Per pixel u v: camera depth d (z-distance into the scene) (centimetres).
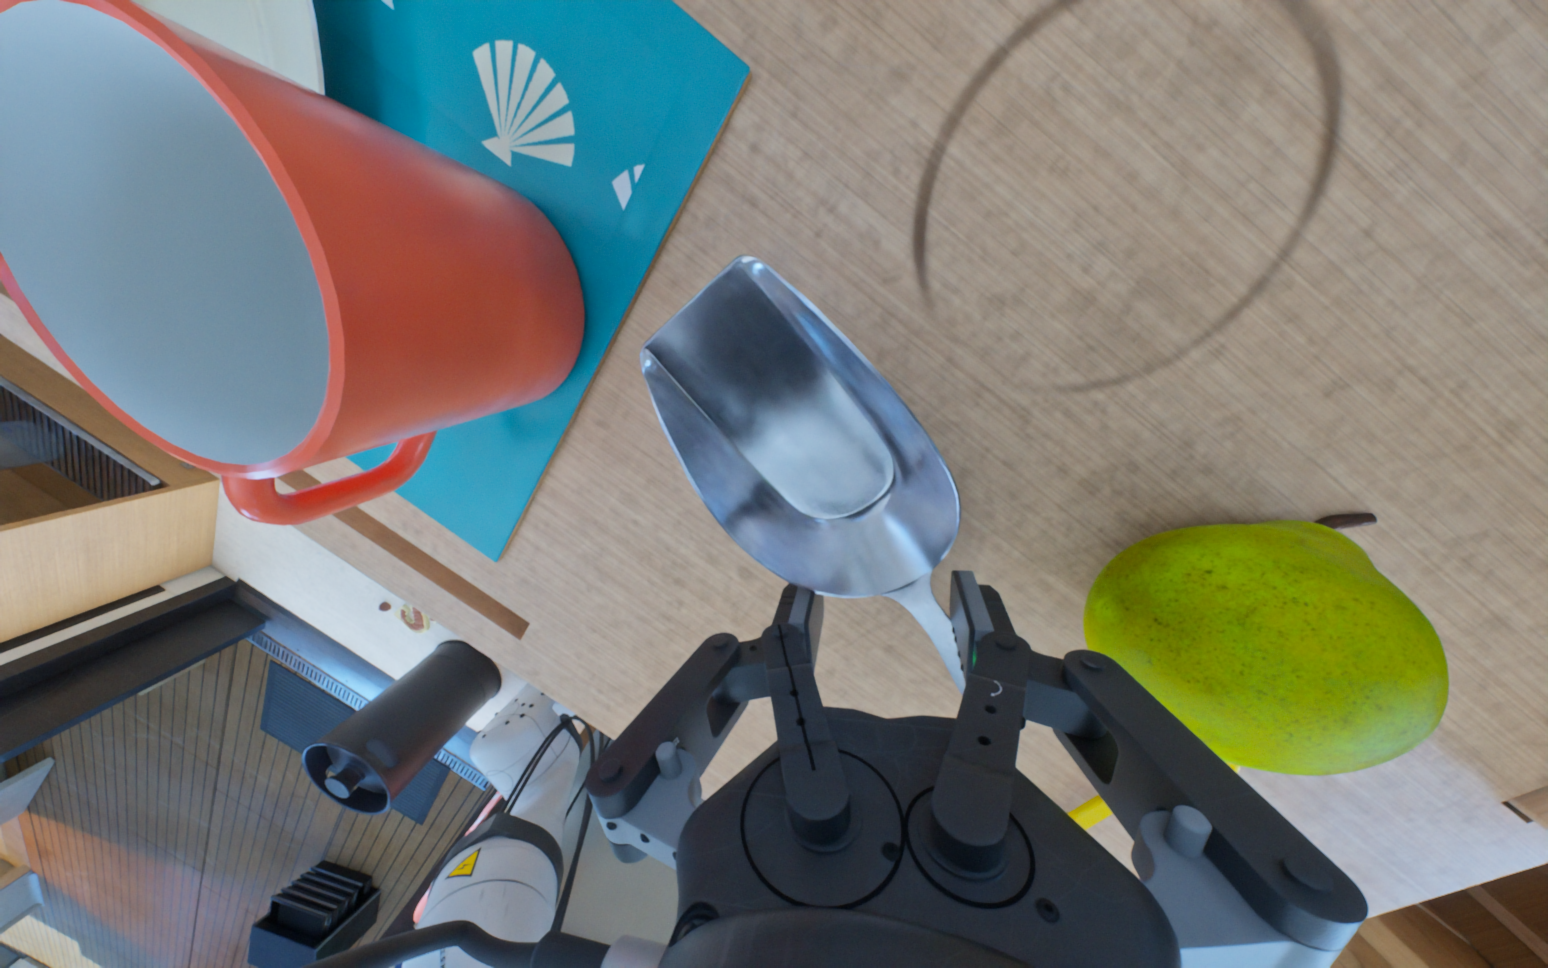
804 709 10.8
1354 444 13.8
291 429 11.8
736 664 14.0
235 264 12.2
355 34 14.3
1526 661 15.2
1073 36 11.7
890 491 16.7
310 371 13.5
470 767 159.7
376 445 11.2
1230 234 12.6
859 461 15.7
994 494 16.4
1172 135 12.0
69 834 260.6
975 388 15.2
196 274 11.5
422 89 14.5
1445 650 15.5
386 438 11.1
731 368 13.0
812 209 14.2
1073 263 13.5
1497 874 18.3
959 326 14.6
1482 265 11.9
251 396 11.9
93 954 349.5
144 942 312.4
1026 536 16.8
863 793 9.3
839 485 16.4
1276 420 14.0
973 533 17.1
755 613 20.4
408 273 9.2
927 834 8.4
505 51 13.7
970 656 13.7
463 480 20.1
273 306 13.1
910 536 16.4
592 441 18.7
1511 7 10.2
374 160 9.0
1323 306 12.8
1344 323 12.8
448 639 136.6
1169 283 13.2
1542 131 10.8
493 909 30.6
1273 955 7.1
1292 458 14.3
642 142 13.9
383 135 9.8
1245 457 14.5
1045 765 20.5
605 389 17.7
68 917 324.5
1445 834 18.1
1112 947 6.7
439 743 118.6
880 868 8.0
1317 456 14.1
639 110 13.6
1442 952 88.2
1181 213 12.6
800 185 14.0
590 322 16.4
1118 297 13.6
